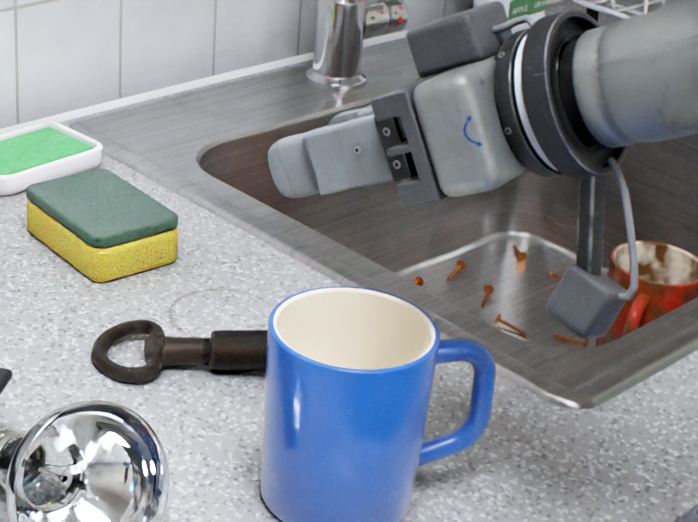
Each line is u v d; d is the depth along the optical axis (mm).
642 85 512
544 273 1258
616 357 791
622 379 767
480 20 575
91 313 846
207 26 1175
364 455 625
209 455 715
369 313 672
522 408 750
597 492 681
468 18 571
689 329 818
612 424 734
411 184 585
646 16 520
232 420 744
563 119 545
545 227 1309
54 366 793
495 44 580
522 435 727
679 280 1096
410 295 859
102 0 1101
